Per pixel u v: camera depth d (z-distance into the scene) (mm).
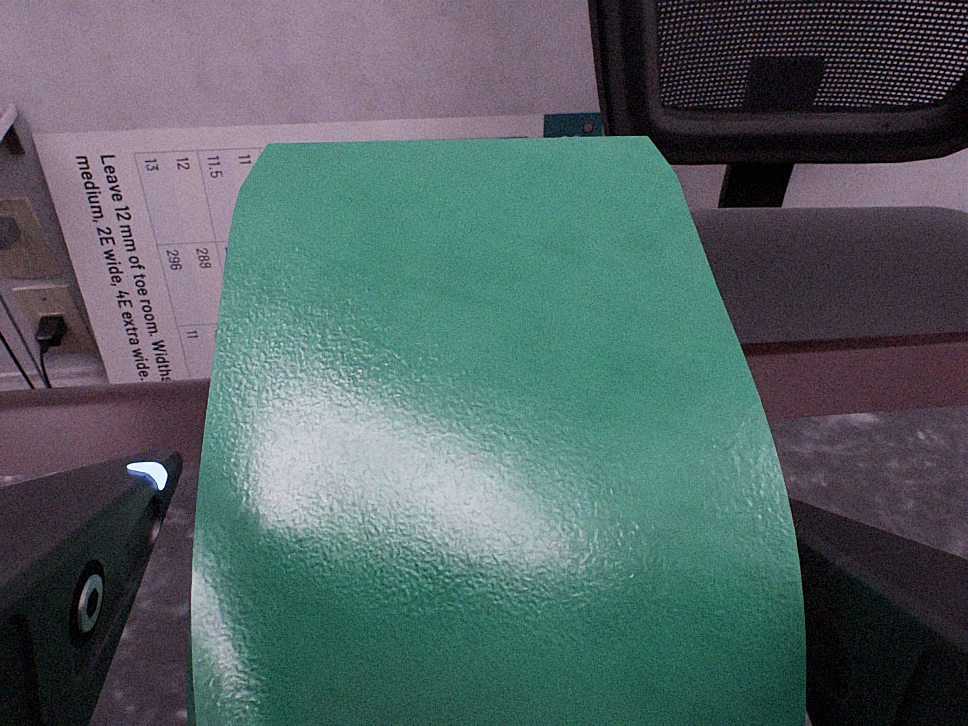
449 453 102
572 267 115
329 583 101
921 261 737
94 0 789
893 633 76
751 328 670
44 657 67
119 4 794
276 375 111
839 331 671
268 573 103
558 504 96
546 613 94
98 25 806
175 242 960
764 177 880
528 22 855
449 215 121
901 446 217
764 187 889
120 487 88
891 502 203
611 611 92
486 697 95
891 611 77
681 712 90
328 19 828
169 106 874
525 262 116
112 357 1031
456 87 897
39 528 73
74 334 1076
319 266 118
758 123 797
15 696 64
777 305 694
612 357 104
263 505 105
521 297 112
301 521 104
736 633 89
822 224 773
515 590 95
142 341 1024
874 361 245
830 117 799
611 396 101
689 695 90
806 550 93
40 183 920
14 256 977
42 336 1022
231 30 825
